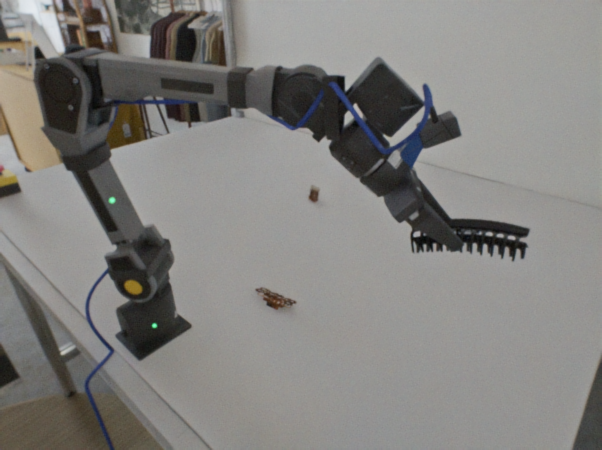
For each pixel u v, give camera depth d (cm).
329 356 63.6
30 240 94.7
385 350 64.5
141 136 313.7
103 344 66.9
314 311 72.5
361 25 128.6
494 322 69.5
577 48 94.9
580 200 106.7
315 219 101.4
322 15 136.6
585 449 142.7
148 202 110.9
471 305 73.3
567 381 59.0
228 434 52.7
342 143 46.5
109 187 54.8
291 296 76.2
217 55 232.4
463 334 67.2
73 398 162.8
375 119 44.5
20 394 165.6
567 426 53.0
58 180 124.7
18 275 86.9
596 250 87.9
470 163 122.4
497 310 72.1
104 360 62.4
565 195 108.6
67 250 90.8
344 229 97.0
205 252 89.3
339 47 137.0
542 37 98.5
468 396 57.1
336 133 45.2
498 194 112.0
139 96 47.2
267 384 59.3
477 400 56.5
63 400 162.1
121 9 387.7
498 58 106.6
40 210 107.7
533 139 108.5
